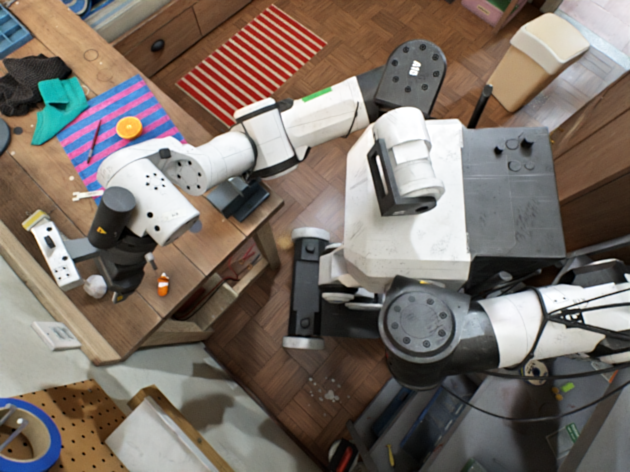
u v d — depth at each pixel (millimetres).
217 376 1440
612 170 828
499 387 892
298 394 1654
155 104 1046
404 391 1474
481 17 2341
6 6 1127
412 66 528
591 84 2238
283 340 1596
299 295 1593
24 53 1085
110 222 383
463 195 475
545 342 406
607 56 2311
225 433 1029
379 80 556
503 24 2284
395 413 1408
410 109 404
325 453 1590
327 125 589
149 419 570
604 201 880
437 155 498
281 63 2168
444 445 851
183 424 770
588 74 2260
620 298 408
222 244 941
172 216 410
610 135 1056
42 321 743
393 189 374
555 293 428
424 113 531
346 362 1703
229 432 1058
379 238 479
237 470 894
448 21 2329
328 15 2298
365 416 1530
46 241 416
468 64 2236
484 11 2297
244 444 1073
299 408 1637
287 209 1909
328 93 580
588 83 2239
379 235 480
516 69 1926
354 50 2226
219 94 2088
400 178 394
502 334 413
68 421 532
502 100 2130
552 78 1879
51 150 997
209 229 951
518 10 2324
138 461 553
